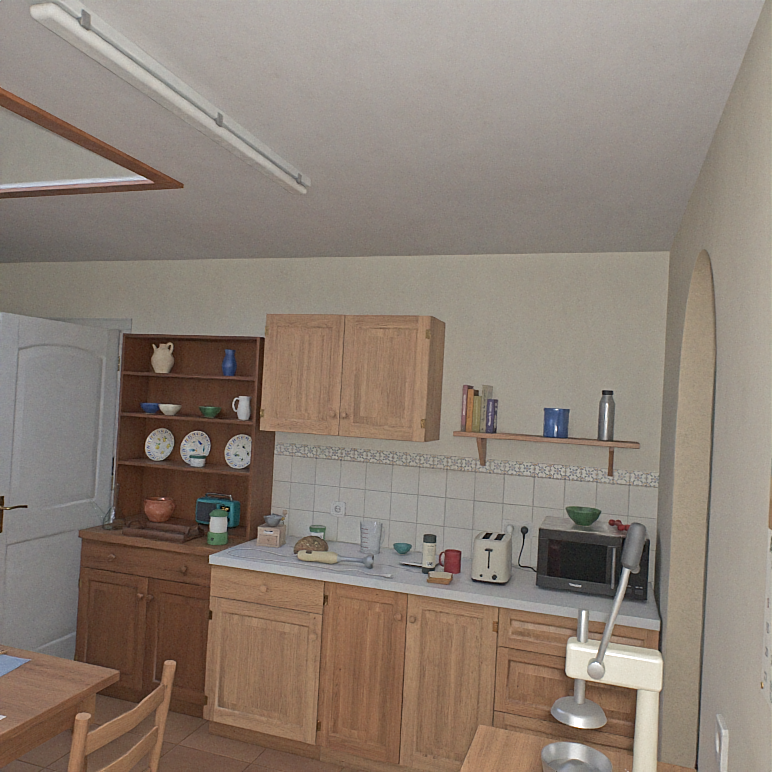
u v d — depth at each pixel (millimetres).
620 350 3291
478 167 2219
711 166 1882
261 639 3193
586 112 1763
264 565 3170
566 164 2148
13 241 3829
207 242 3583
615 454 3285
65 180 2664
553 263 3405
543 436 3265
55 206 3006
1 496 3453
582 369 3345
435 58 1526
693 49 1430
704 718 1538
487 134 1942
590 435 3324
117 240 3653
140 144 2172
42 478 3709
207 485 3985
